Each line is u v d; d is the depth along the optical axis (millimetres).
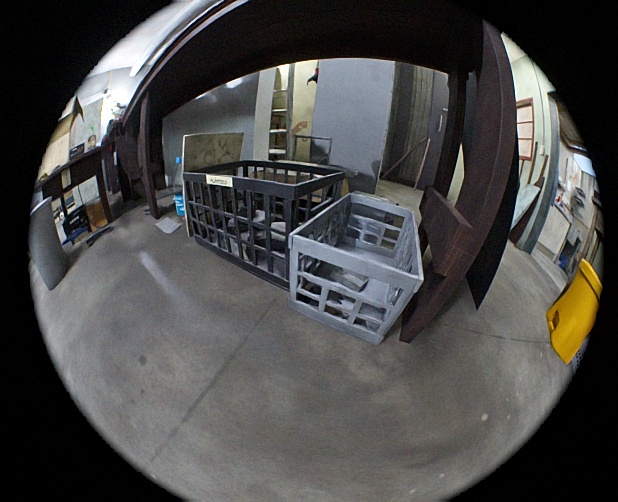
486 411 127
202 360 248
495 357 244
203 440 114
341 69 821
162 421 107
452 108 280
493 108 96
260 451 128
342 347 322
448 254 212
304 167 564
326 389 244
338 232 576
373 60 700
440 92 1304
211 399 189
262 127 819
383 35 212
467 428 115
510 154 104
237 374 244
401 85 1489
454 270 216
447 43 125
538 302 383
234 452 114
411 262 318
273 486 67
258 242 541
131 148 738
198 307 350
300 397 227
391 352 311
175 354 237
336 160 1234
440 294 244
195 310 341
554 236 894
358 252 611
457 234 193
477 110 146
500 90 62
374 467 104
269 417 187
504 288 495
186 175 419
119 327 218
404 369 275
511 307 392
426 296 289
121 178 834
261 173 811
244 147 847
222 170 567
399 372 270
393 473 83
